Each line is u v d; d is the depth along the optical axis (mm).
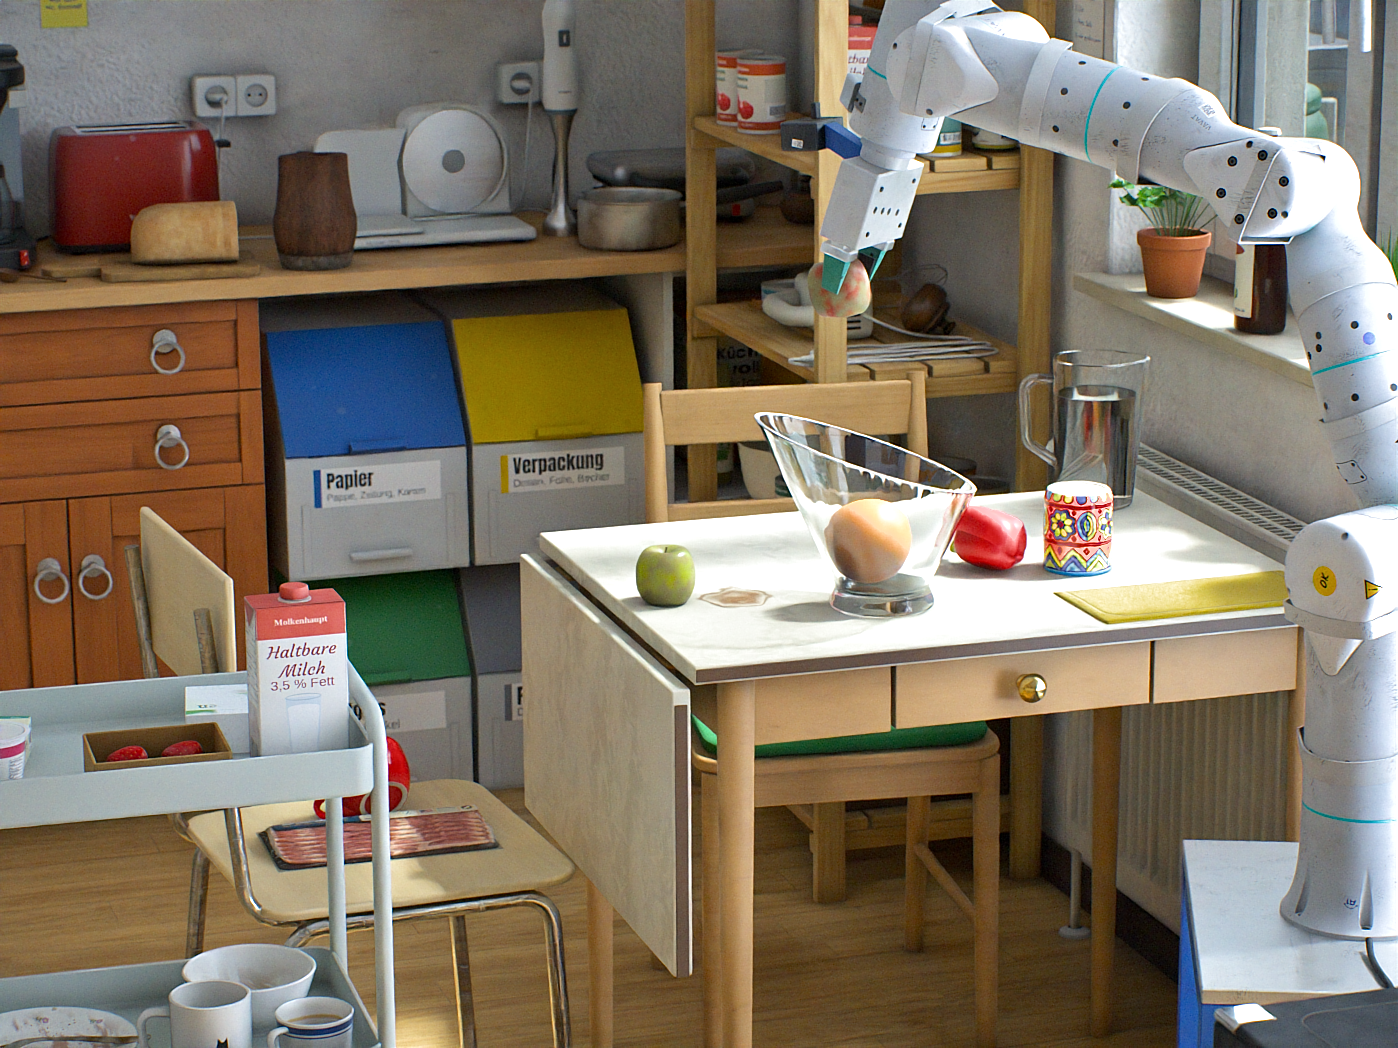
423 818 4244
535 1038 4818
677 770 3891
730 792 3943
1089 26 5048
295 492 5635
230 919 5274
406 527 5707
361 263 5613
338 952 3850
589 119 6144
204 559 3972
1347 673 3542
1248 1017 2480
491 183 5899
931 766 4645
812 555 4333
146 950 5152
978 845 4686
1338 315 3578
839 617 4059
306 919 4037
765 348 5361
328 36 5972
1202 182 3573
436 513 5717
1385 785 3562
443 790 4417
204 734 3600
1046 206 5174
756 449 5700
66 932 5226
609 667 4097
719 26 6177
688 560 4103
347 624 5772
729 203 5777
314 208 5512
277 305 5926
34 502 5492
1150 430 4965
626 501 5809
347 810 4291
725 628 4017
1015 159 5164
